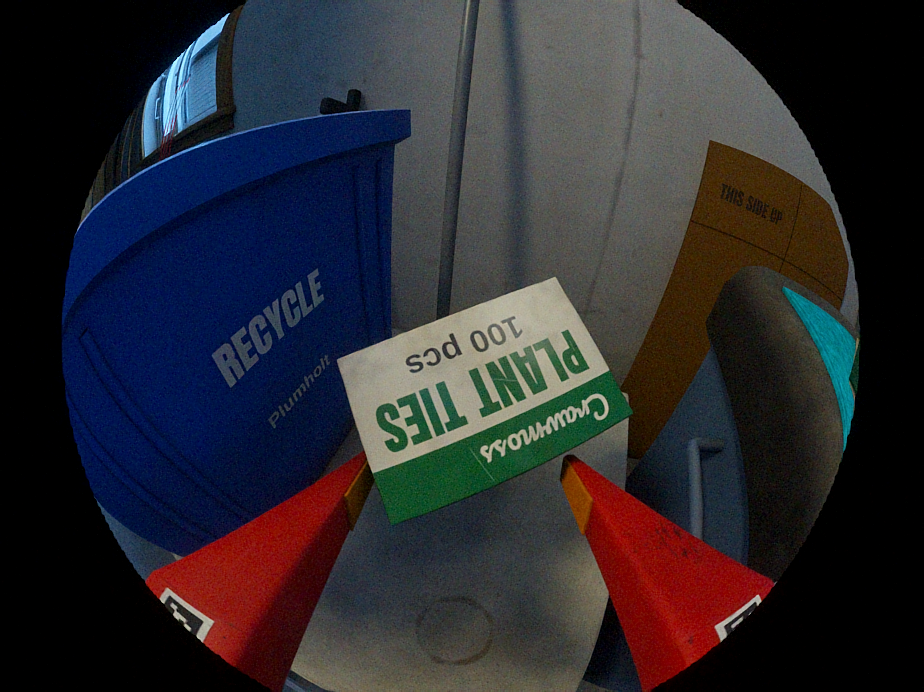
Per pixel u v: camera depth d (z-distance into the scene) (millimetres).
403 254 741
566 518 250
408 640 168
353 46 446
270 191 136
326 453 275
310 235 179
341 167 182
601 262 571
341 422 291
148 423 93
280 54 480
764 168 312
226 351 139
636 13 255
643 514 82
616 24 289
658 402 649
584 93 395
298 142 127
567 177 498
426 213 650
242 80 545
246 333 151
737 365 207
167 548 103
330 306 225
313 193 167
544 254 609
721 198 384
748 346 195
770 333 171
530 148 490
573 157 472
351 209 210
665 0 187
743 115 284
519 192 550
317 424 249
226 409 147
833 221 245
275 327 173
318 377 234
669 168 413
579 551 225
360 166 200
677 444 323
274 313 169
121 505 70
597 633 165
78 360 52
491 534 241
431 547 231
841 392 89
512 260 645
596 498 96
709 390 277
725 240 417
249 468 173
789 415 125
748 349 194
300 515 81
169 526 103
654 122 377
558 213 547
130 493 79
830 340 131
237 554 57
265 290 157
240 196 119
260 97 573
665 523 75
